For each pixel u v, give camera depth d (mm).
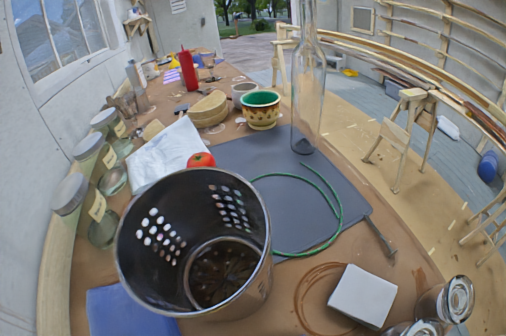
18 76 179
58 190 222
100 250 283
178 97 737
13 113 178
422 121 1276
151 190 179
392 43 2256
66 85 389
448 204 1080
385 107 2270
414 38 1798
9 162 167
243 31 11104
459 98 751
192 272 254
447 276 704
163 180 183
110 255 276
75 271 246
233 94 545
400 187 1318
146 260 173
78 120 453
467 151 1453
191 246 268
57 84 341
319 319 188
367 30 2578
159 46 2599
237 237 286
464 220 922
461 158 1397
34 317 108
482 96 432
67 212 205
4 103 148
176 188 197
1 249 105
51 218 257
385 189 1334
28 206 202
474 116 663
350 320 177
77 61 590
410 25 1728
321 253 255
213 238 288
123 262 132
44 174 271
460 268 689
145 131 513
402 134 1057
